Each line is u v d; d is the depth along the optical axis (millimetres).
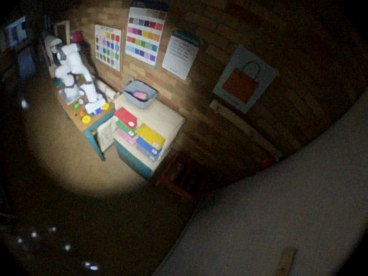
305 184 424
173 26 587
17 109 1218
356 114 176
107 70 1182
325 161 351
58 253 544
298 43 308
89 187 1345
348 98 222
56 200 1010
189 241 1077
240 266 385
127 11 607
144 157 1145
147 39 722
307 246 171
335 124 346
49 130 1477
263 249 375
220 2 380
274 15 293
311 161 461
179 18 535
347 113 252
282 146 692
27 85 1618
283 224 395
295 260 165
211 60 632
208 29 516
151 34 682
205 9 441
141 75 983
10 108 1084
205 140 1085
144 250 1105
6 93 1075
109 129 1225
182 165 1392
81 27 902
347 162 194
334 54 188
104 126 1120
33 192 842
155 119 905
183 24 554
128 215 1334
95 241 950
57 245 621
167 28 611
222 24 463
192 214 1577
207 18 474
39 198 862
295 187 487
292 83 449
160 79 913
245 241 534
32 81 1754
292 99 495
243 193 967
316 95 383
